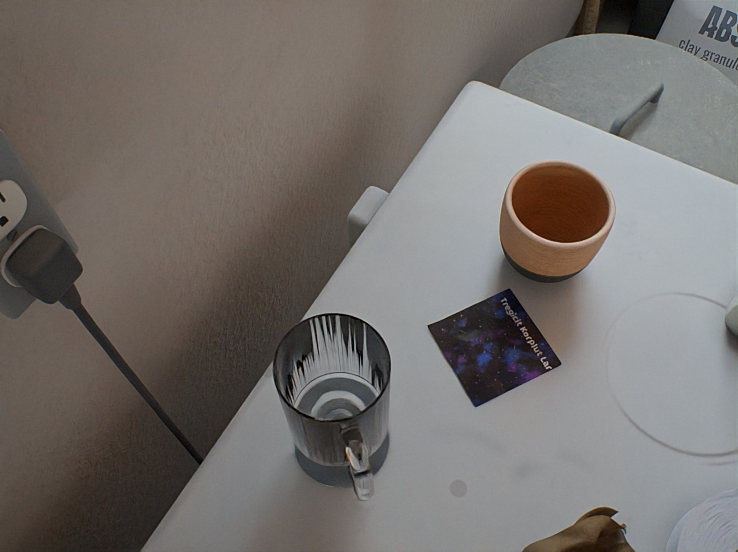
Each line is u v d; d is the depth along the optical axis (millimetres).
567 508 545
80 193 478
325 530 538
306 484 556
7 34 373
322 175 832
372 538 535
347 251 1035
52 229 398
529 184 624
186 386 755
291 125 708
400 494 551
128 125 492
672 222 676
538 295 638
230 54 562
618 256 658
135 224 549
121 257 552
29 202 373
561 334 619
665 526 537
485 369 602
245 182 676
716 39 1436
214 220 655
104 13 427
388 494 551
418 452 568
